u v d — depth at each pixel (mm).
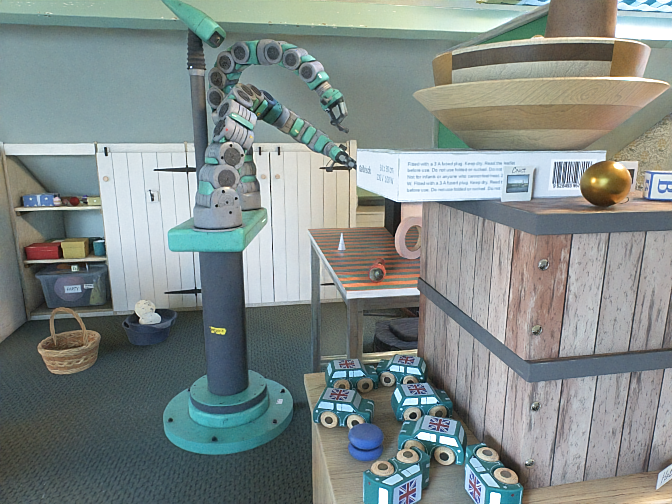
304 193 3292
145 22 2011
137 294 3246
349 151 3295
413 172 683
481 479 618
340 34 2179
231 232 1613
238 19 2062
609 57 635
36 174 3308
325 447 758
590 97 631
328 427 808
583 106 645
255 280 3369
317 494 947
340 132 3180
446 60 730
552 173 725
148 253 3198
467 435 789
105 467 1753
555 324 621
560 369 625
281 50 1779
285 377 2416
